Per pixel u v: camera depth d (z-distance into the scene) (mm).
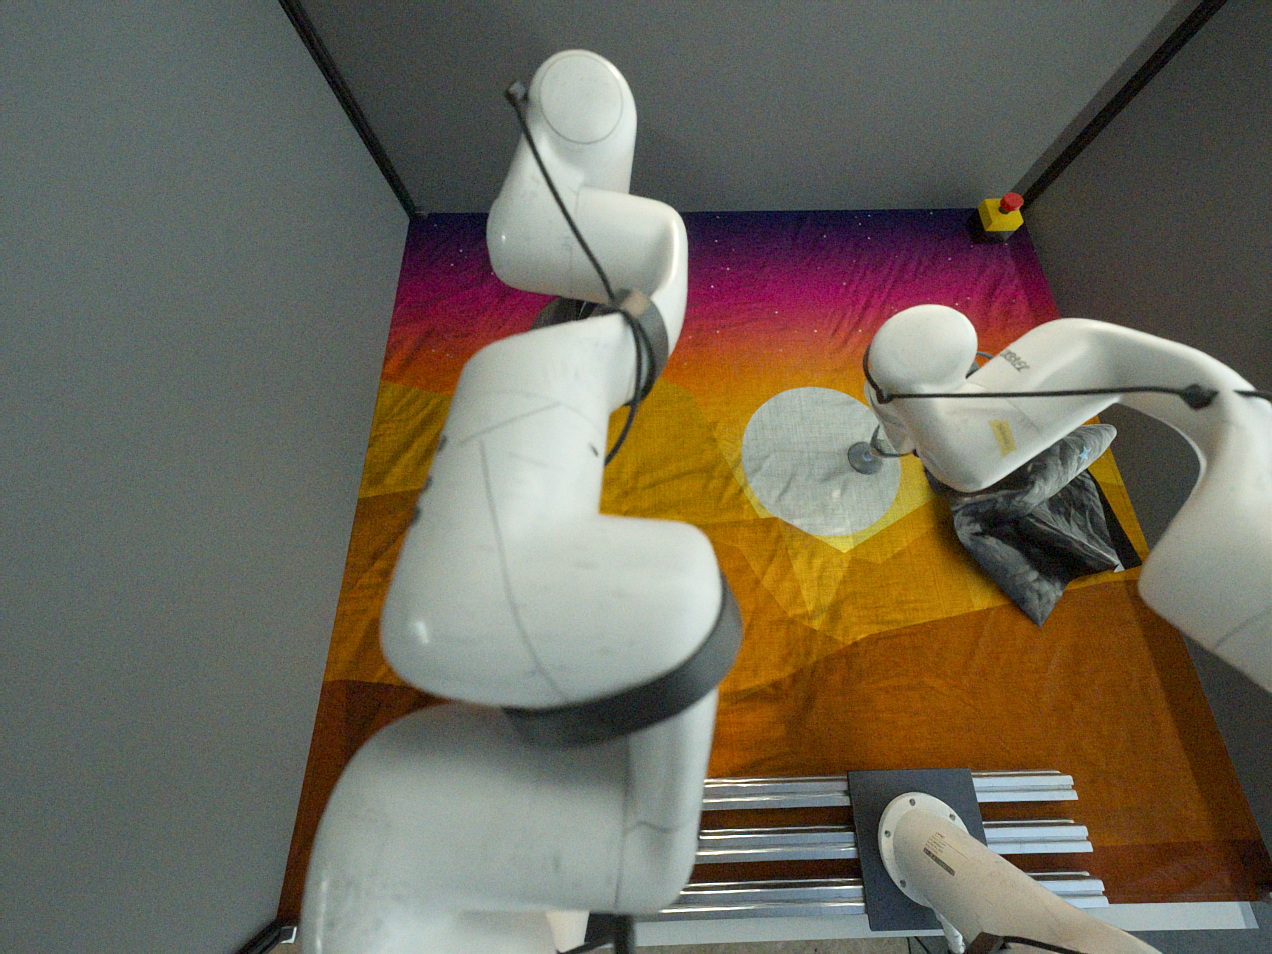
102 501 407
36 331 367
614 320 234
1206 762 661
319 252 689
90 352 401
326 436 694
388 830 180
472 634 152
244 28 568
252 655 558
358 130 787
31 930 360
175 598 468
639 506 770
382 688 676
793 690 682
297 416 637
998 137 847
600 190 292
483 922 209
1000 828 606
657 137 828
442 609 154
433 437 806
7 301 351
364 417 790
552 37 682
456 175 890
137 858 432
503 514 169
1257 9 624
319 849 179
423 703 670
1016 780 623
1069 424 303
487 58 706
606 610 157
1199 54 685
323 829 183
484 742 204
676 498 776
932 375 332
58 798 376
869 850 590
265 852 574
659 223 287
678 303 267
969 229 976
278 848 594
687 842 185
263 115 593
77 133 397
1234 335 648
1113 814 639
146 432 444
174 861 465
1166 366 259
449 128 805
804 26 677
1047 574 738
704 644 162
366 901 171
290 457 623
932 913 571
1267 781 626
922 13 667
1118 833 632
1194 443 265
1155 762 660
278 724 595
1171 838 631
